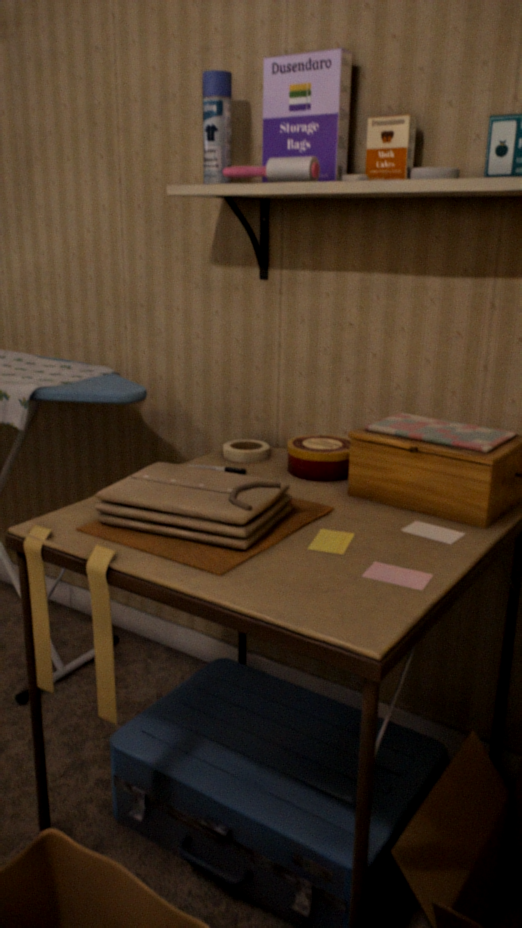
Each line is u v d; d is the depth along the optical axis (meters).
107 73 2.015
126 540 1.356
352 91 1.657
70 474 2.482
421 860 1.222
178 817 1.563
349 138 1.685
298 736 1.666
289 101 1.654
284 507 1.470
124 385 1.864
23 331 2.445
